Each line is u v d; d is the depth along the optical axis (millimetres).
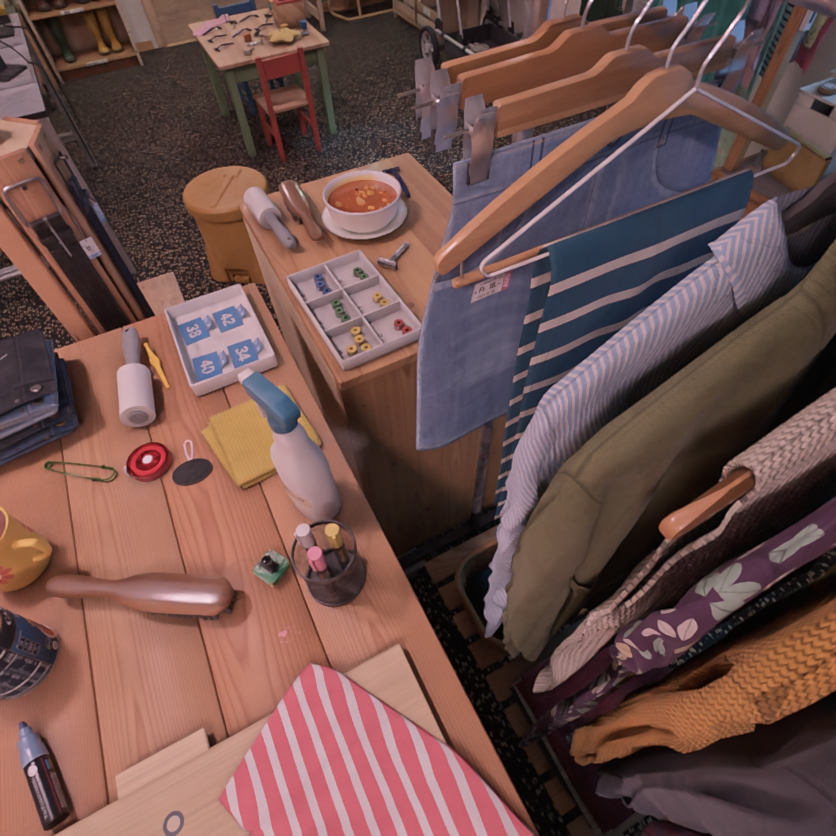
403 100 3535
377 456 1177
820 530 279
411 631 672
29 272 982
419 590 1601
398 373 997
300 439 627
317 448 666
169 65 4013
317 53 2927
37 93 2009
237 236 2253
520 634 684
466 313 621
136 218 2826
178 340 988
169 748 592
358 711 602
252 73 2859
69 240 943
